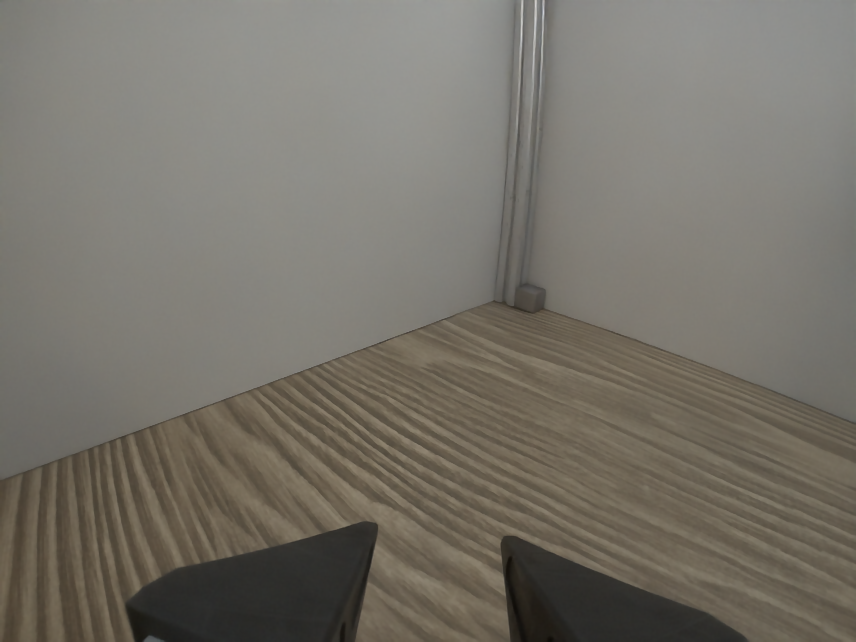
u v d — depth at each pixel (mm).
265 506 182
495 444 243
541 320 448
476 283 462
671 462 219
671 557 151
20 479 153
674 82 293
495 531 178
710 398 290
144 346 211
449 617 132
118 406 205
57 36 115
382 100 286
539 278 479
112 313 190
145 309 206
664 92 304
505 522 183
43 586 104
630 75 322
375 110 285
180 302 223
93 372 187
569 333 416
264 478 201
